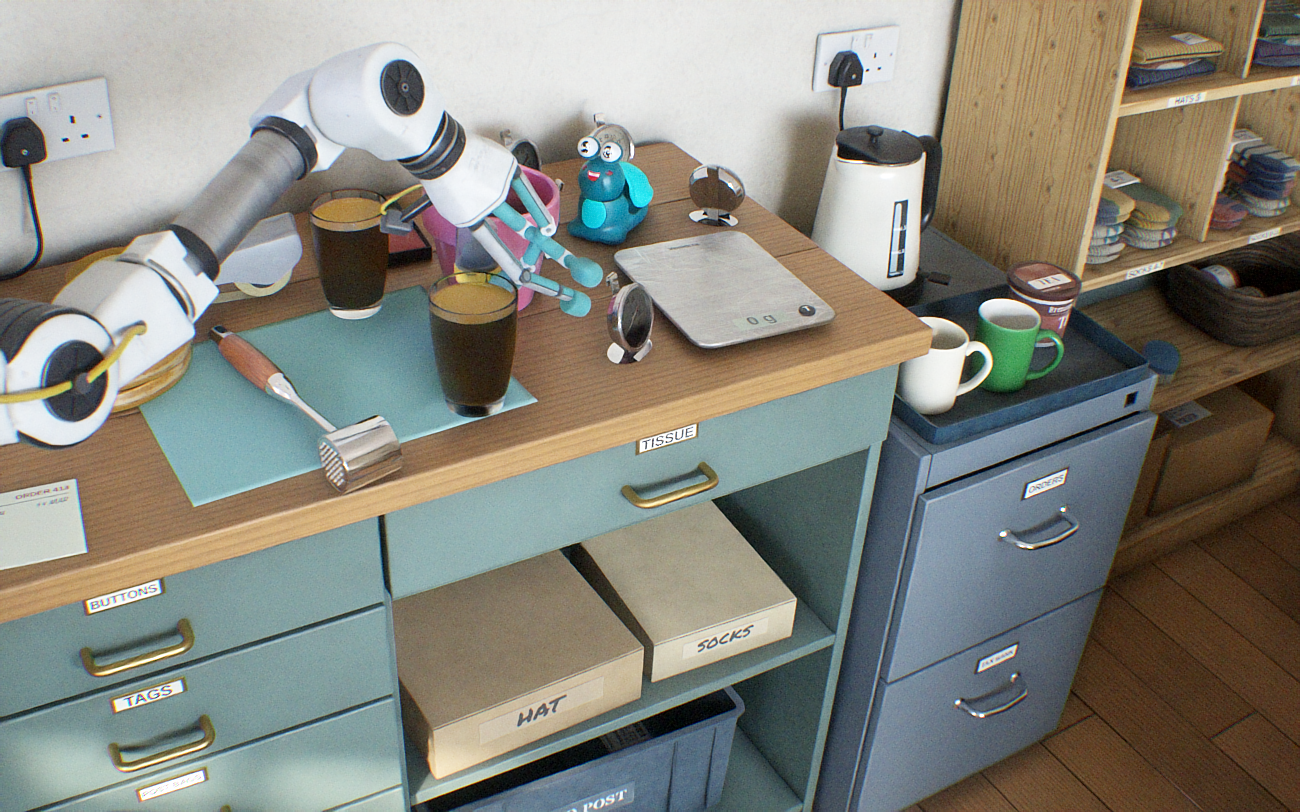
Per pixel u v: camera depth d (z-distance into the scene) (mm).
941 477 1630
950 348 1674
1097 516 1838
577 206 1672
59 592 1075
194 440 1232
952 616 1771
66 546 1094
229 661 1230
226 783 1306
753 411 1416
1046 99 1893
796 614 1769
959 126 2069
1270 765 2119
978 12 1966
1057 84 1867
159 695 1205
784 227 1651
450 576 1317
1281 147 2252
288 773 1342
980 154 2044
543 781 1687
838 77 1940
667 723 2029
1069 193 1901
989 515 1692
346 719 1345
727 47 1852
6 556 1078
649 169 1773
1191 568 2545
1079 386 1684
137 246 1001
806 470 1710
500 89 1709
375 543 1248
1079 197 1886
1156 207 2048
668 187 1730
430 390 1319
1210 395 2584
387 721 1376
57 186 1476
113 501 1151
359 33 1574
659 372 1366
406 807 1490
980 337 1687
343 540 1227
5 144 1389
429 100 1115
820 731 1844
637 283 1369
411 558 1280
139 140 1501
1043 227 1965
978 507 1669
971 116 2039
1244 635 2387
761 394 1379
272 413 1274
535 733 1559
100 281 967
